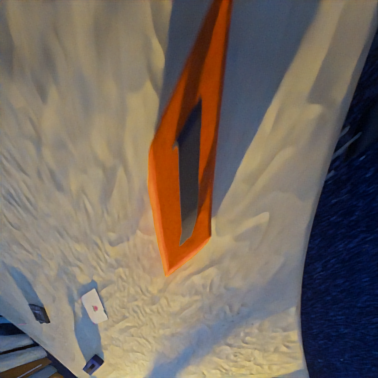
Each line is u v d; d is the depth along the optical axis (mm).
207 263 298
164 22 223
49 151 297
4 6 261
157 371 577
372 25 207
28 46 263
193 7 217
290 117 224
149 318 420
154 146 216
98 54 243
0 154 329
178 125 206
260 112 225
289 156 233
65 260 395
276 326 341
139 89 240
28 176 327
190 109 201
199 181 217
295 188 243
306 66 214
